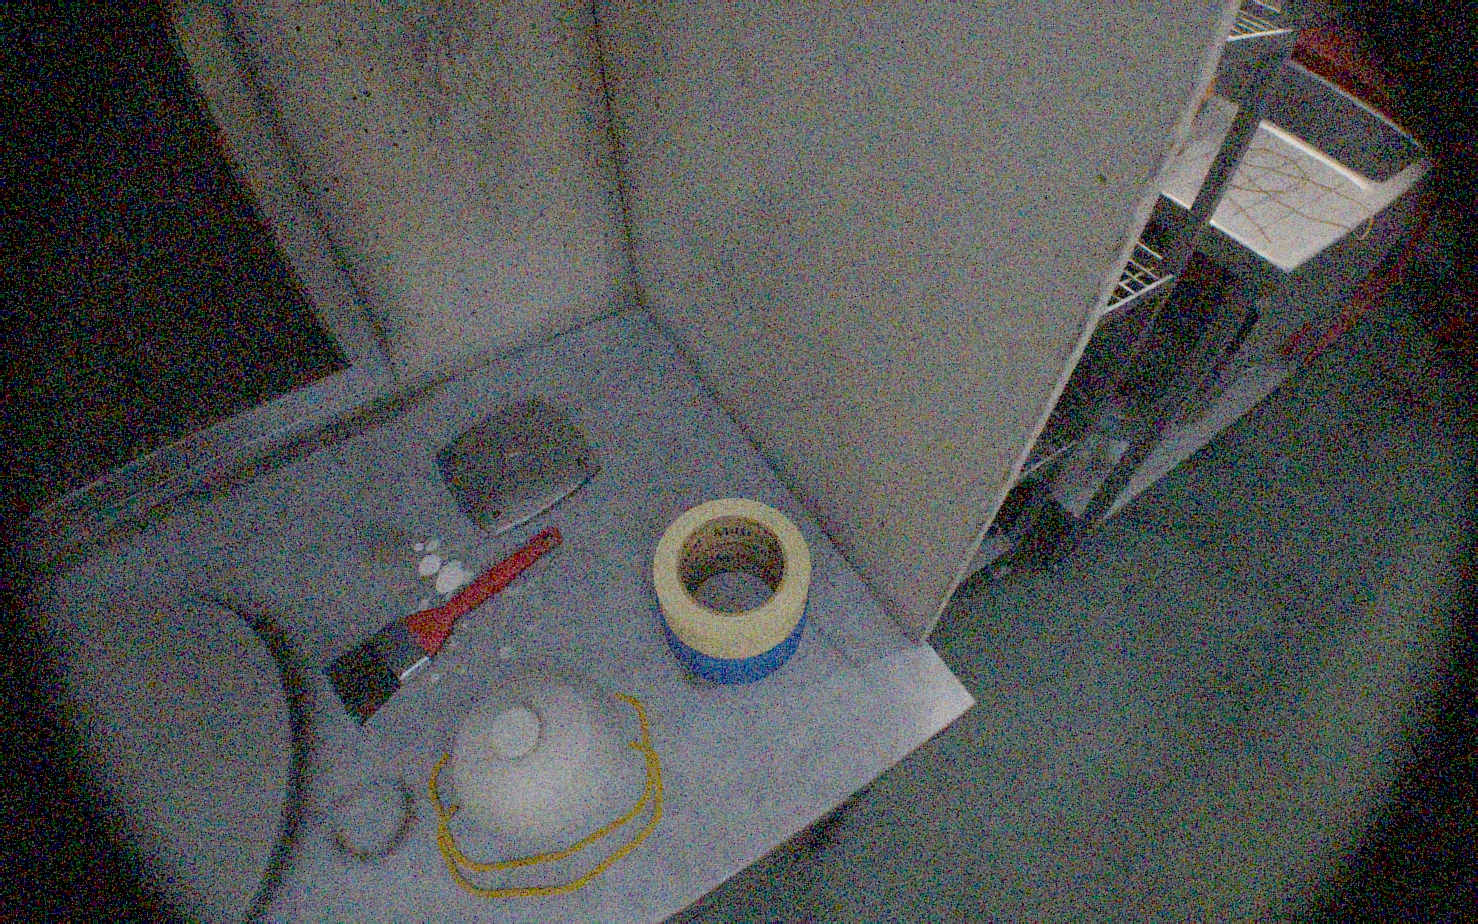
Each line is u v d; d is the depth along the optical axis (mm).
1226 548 1560
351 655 509
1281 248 840
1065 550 1460
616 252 712
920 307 338
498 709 435
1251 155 1023
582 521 590
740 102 401
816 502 567
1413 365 1994
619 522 590
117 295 439
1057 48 211
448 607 524
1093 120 212
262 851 382
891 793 1233
